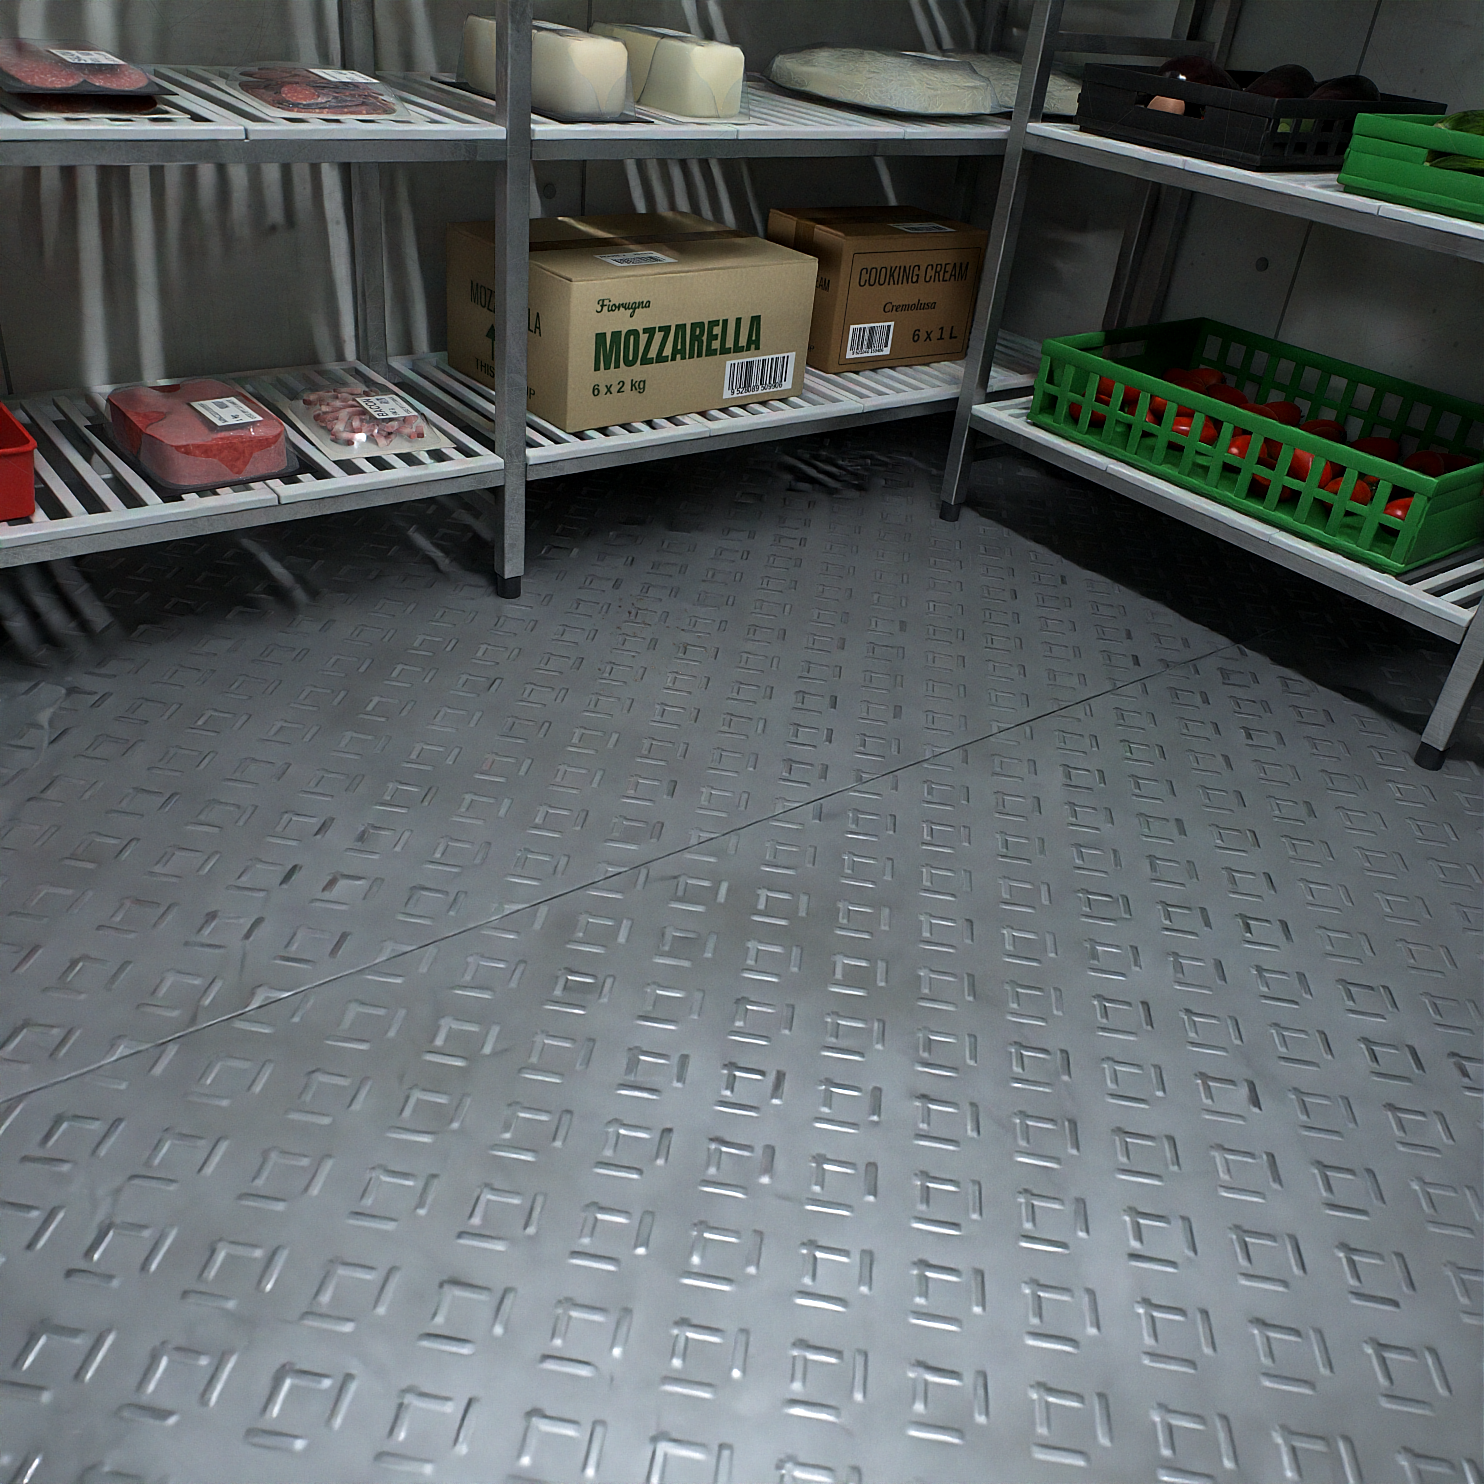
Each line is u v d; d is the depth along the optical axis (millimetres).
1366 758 1626
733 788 1430
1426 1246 1000
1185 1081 1122
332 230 1833
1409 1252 993
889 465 2348
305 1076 1030
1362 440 1888
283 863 1246
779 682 1639
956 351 2235
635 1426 820
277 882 1222
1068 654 1785
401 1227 924
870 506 2172
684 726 1528
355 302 1901
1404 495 1819
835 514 2127
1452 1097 1138
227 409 1537
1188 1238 984
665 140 1576
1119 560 2083
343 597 1714
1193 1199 1015
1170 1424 857
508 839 1313
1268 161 1611
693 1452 810
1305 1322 932
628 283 1699
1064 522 2199
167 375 1790
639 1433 816
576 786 1403
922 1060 1112
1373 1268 978
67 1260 877
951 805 1445
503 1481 784
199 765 1366
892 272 2073
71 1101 987
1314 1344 918
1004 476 2360
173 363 1787
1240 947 1285
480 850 1293
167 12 1592
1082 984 1215
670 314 1764
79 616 1603
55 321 1675
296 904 1199
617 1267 914
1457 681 1560
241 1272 882
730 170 2183
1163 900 1337
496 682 1570
